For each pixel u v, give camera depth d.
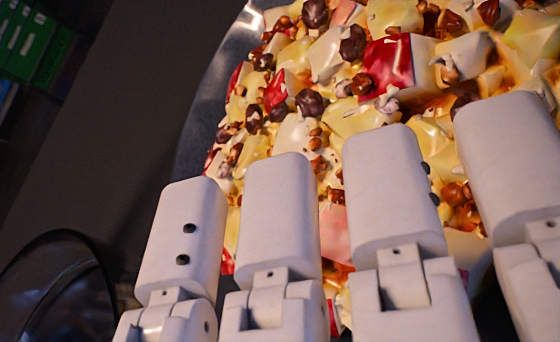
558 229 0.067
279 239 0.084
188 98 0.423
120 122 0.519
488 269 0.143
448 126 0.153
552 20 0.136
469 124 0.084
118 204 0.458
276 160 0.099
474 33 0.145
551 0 0.150
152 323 0.084
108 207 0.472
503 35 0.146
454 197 0.141
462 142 0.084
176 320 0.080
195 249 0.092
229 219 0.223
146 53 0.527
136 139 0.475
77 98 0.656
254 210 0.091
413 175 0.081
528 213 0.068
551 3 0.150
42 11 2.433
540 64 0.140
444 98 0.156
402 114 0.165
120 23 0.624
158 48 0.507
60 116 0.688
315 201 0.095
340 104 0.173
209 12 0.447
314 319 0.072
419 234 0.073
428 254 0.076
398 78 0.152
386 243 0.075
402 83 0.152
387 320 0.064
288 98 0.191
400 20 0.161
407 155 0.085
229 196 0.248
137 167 0.454
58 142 0.656
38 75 2.590
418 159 0.085
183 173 0.278
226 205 0.109
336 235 0.164
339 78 0.183
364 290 0.069
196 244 0.093
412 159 0.084
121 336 0.082
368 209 0.080
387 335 0.062
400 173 0.082
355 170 0.088
